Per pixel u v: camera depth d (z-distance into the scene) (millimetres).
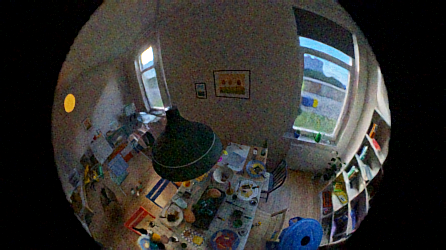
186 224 728
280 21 740
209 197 929
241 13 870
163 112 2944
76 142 994
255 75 1343
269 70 1217
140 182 1780
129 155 1721
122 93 2906
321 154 1291
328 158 1325
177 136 361
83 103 1255
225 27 1086
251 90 1490
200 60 1544
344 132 948
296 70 1121
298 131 1495
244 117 1789
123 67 2572
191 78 1809
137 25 977
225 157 1498
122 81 2752
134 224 576
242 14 876
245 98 1585
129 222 539
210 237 619
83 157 1264
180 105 2314
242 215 790
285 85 1221
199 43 1371
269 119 1602
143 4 458
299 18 579
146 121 2467
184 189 1092
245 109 1702
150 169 2170
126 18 537
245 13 852
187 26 1233
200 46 1398
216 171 1229
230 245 531
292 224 613
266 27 883
